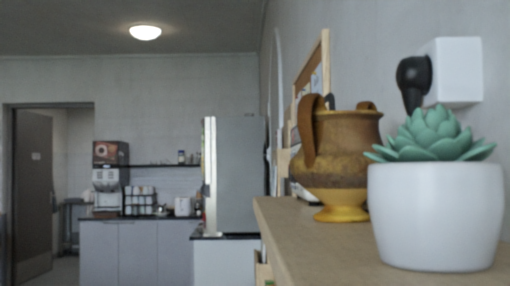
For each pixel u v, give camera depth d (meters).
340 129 0.585
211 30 4.968
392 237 0.318
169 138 5.934
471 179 0.298
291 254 0.381
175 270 5.272
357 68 0.990
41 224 6.816
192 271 3.750
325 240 0.452
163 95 5.957
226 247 3.752
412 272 0.311
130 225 5.300
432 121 0.326
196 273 3.747
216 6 4.237
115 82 5.972
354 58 1.015
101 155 5.380
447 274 0.304
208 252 3.752
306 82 1.661
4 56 5.971
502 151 0.445
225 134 3.831
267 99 4.294
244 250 3.749
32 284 6.225
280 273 0.348
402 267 0.317
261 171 3.814
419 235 0.305
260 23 4.670
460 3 0.525
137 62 5.979
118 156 5.381
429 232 0.302
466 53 0.481
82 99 5.969
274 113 3.247
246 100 5.939
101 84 5.974
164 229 5.293
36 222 6.670
